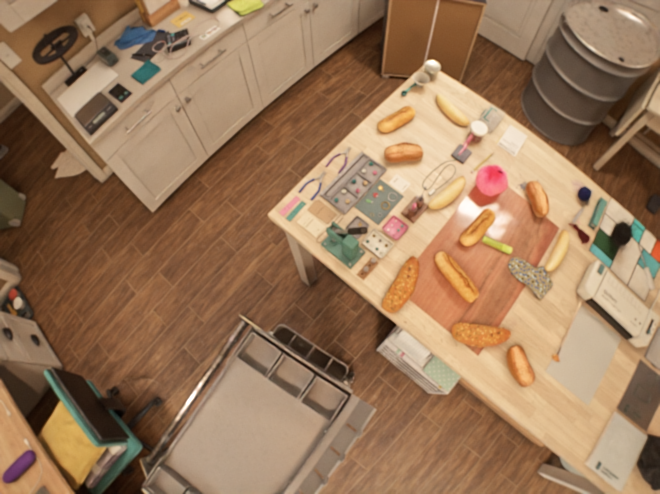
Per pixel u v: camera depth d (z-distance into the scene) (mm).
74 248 2383
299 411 1116
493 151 1471
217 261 2313
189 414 2016
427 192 1418
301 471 1003
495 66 2781
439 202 1362
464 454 1889
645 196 2362
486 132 1427
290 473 1051
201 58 1812
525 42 2631
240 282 2265
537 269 1288
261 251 2324
